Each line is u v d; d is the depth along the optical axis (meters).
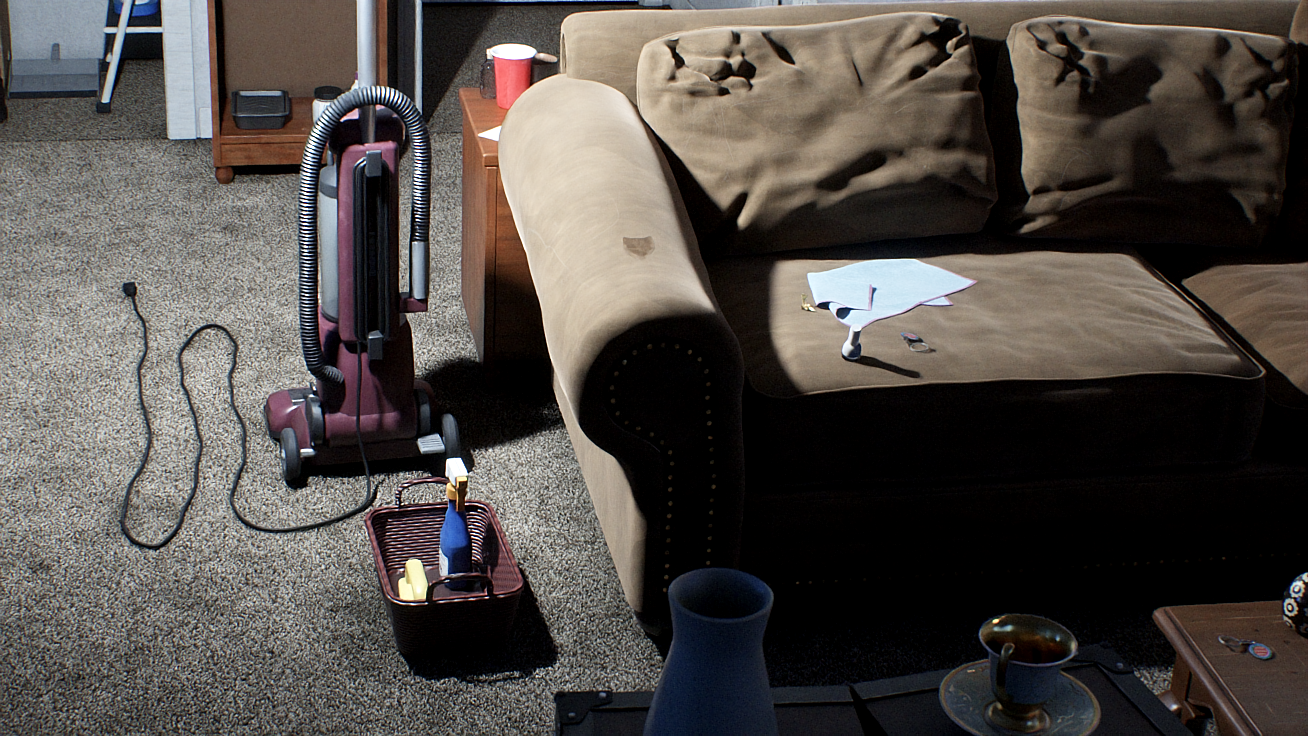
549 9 7.074
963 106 3.895
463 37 6.741
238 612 3.624
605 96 3.927
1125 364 3.552
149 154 5.655
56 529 3.856
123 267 4.954
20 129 5.783
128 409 4.299
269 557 3.794
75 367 4.467
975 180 3.889
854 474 3.513
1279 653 2.909
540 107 3.925
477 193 4.374
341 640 3.562
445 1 7.048
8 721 3.310
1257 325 3.830
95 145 5.703
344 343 3.972
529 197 3.726
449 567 3.685
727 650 1.662
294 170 5.599
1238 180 3.988
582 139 3.738
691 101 3.857
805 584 3.574
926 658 3.585
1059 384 3.515
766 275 3.811
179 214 5.271
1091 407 3.525
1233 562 3.712
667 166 3.780
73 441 4.166
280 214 5.300
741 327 3.647
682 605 1.705
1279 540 3.713
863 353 3.519
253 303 4.799
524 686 3.457
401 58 5.775
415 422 4.047
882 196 3.871
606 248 3.495
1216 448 3.617
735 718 1.681
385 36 5.373
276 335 4.649
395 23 5.754
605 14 4.026
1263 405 3.614
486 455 4.184
